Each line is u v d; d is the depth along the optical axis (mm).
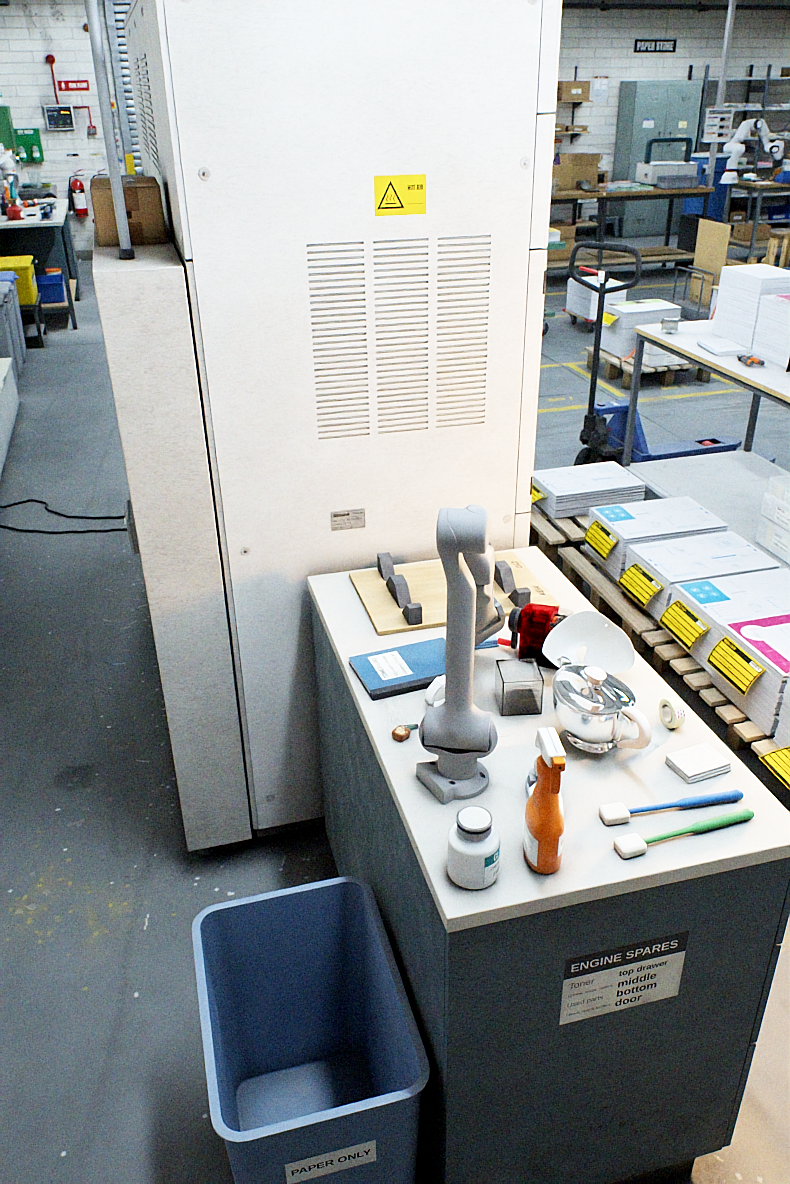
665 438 5768
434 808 1540
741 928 1541
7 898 2567
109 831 2788
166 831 2784
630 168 12434
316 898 1919
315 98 1833
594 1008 1535
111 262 1960
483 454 2283
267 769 2550
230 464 2124
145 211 2136
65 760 3082
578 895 1392
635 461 4981
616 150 12676
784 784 2701
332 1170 1583
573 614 1829
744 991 1627
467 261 2057
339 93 1840
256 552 2242
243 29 1748
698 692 3386
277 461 2150
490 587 1660
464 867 1365
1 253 9291
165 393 2014
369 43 1814
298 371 2068
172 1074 2109
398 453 2221
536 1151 1686
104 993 2297
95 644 3715
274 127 1837
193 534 2178
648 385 6758
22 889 2594
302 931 1947
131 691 3425
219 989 1940
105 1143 1973
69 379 7020
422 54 1847
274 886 2589
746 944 1565
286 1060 2099
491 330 2143
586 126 12279
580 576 4051
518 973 1444
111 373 1967
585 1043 1574
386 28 1810
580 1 11791
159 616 2252
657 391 6626
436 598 2142
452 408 2208
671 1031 1625
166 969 2356
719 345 4079
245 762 2541
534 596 2145
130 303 1914
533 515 4429
